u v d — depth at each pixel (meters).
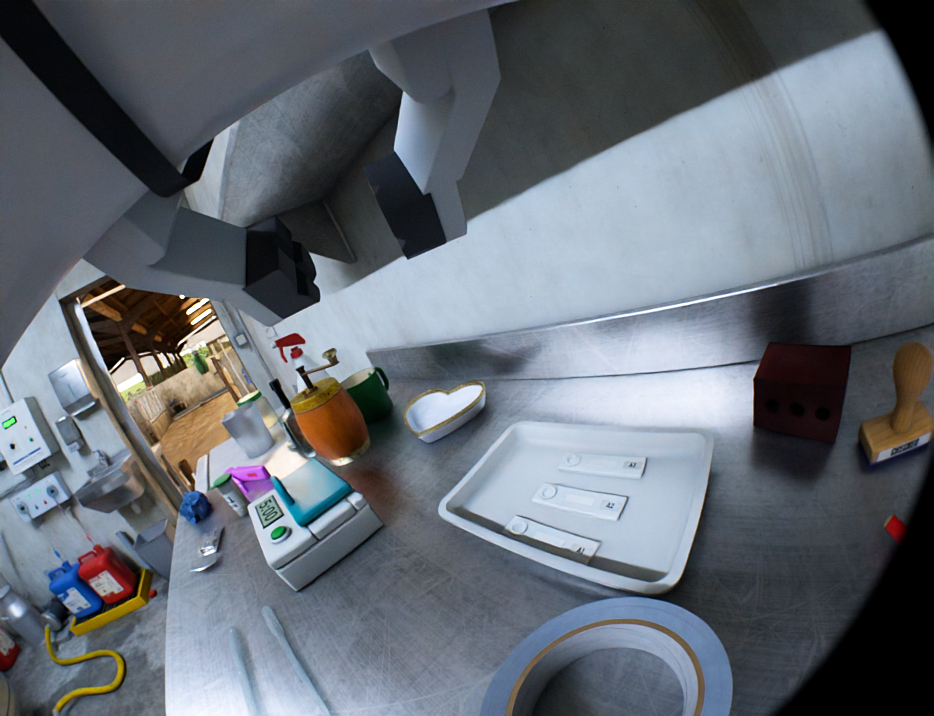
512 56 0.262
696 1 0.105
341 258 0.668
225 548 0.339
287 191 0.517
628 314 0.285
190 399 10.742
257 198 0.477
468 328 0.512
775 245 0.144
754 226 0.157
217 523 0.415
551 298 0.370
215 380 11.391
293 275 0.065
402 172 0.060
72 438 1.405
